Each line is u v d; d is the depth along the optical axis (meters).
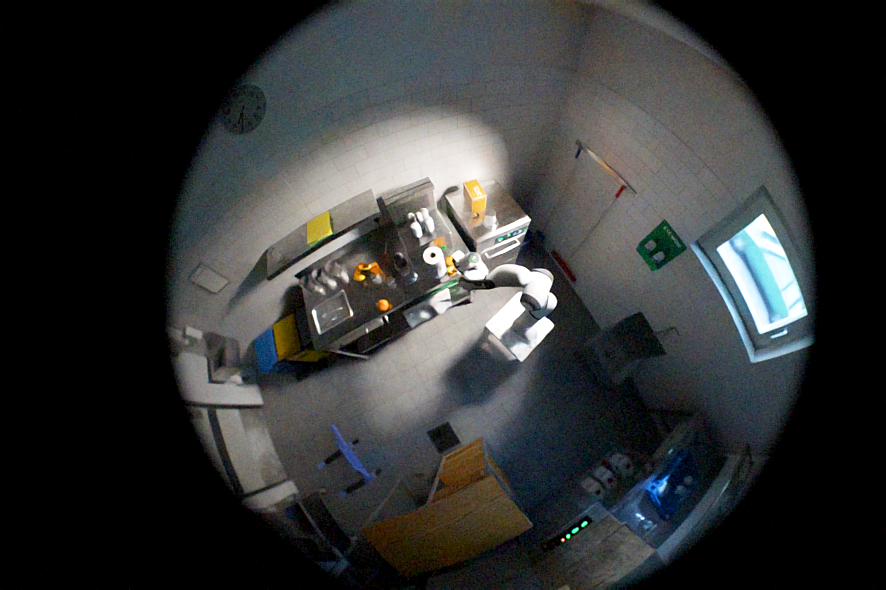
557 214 2.225
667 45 0.465
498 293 2.501
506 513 0.905
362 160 1.031
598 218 1.744
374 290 1.466
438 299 1.562
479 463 1.423
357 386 1.963
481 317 2.379
